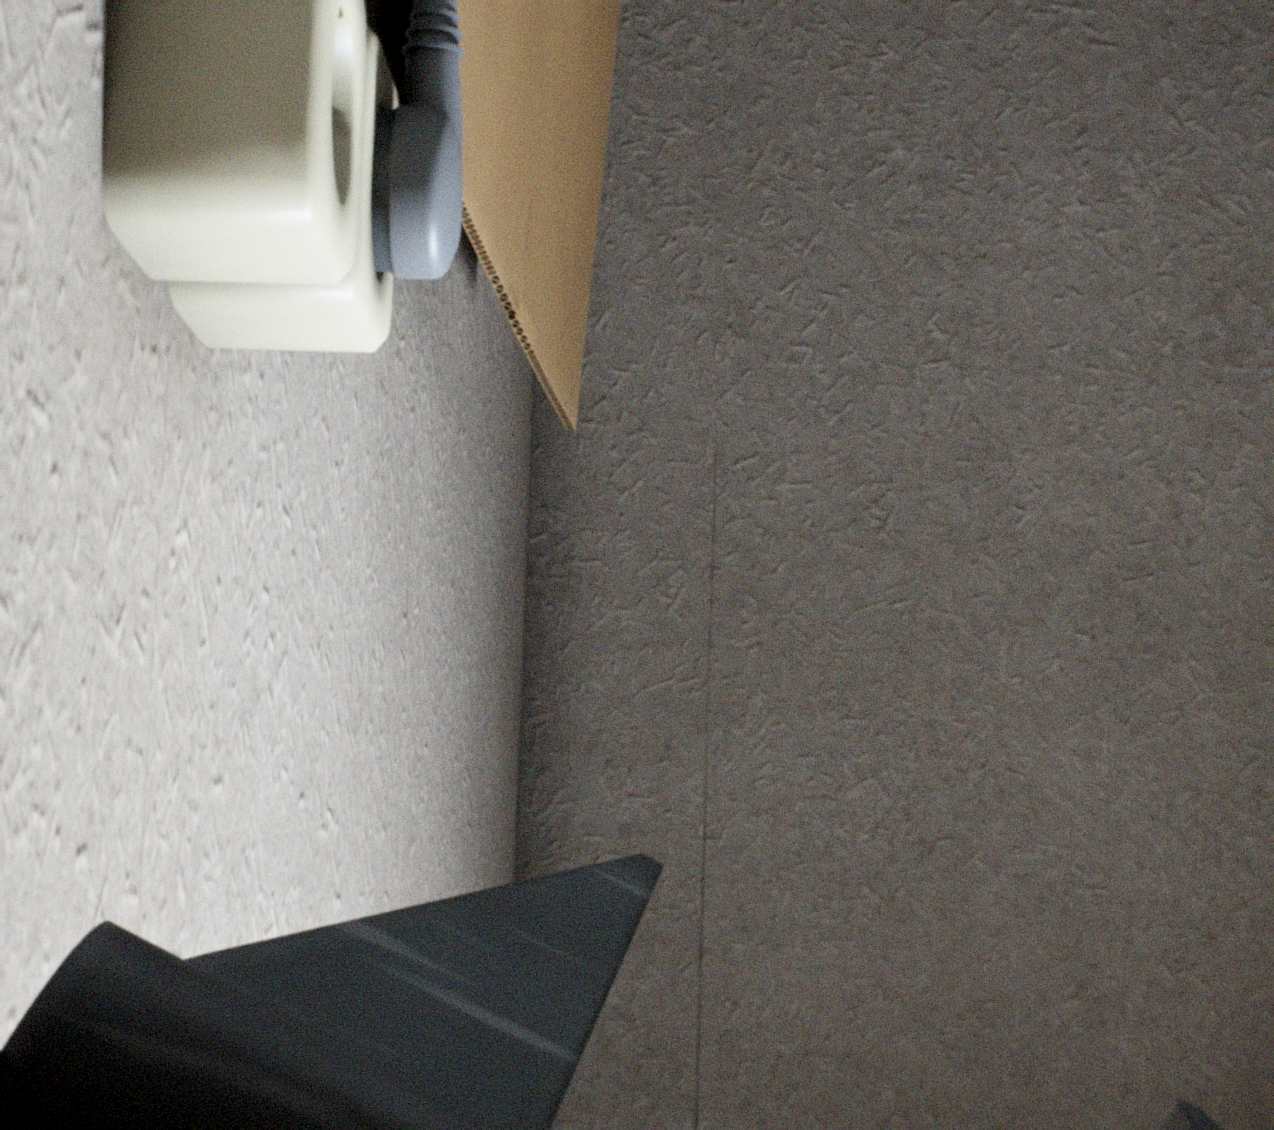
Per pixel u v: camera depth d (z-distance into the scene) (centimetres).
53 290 53.1
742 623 193.0
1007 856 190.6
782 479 194.2
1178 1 197.6
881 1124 188.7
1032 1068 188.9
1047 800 191.0
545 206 120.6
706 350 195.4
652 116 197.6
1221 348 194.5
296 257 59.7
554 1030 14.2
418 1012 13.6
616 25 141.3
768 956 190.2
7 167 49.4
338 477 94.3
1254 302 194.9
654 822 191.5
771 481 194.2
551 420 195.1
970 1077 188.9
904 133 197.0
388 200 65.5
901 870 190.7
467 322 141.3
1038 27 197.7
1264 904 189.8
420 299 118.7
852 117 197.2
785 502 194.0
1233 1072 188.5
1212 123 196.5
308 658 88.5
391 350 108.6
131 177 57.0
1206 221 195.7
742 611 193.1
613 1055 189.6
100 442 57.6
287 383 82.5
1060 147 196.6
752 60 197.9
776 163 196.9
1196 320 194.8
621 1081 189.4
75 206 54.7
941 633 192.6
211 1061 10.6
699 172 197.0
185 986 10.9
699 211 196.6
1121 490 193.5
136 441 61.2
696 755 192.0
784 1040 189.5
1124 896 190.1
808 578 193.3
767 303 195.7
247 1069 10.7
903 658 192.4
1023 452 194.0
